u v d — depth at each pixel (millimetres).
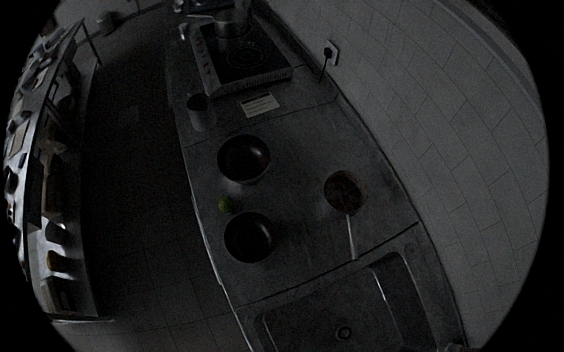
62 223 1427
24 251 665
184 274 1539
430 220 718
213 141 962
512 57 304
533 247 289
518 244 345
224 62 1076
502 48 323
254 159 923
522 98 276
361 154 948
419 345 695
